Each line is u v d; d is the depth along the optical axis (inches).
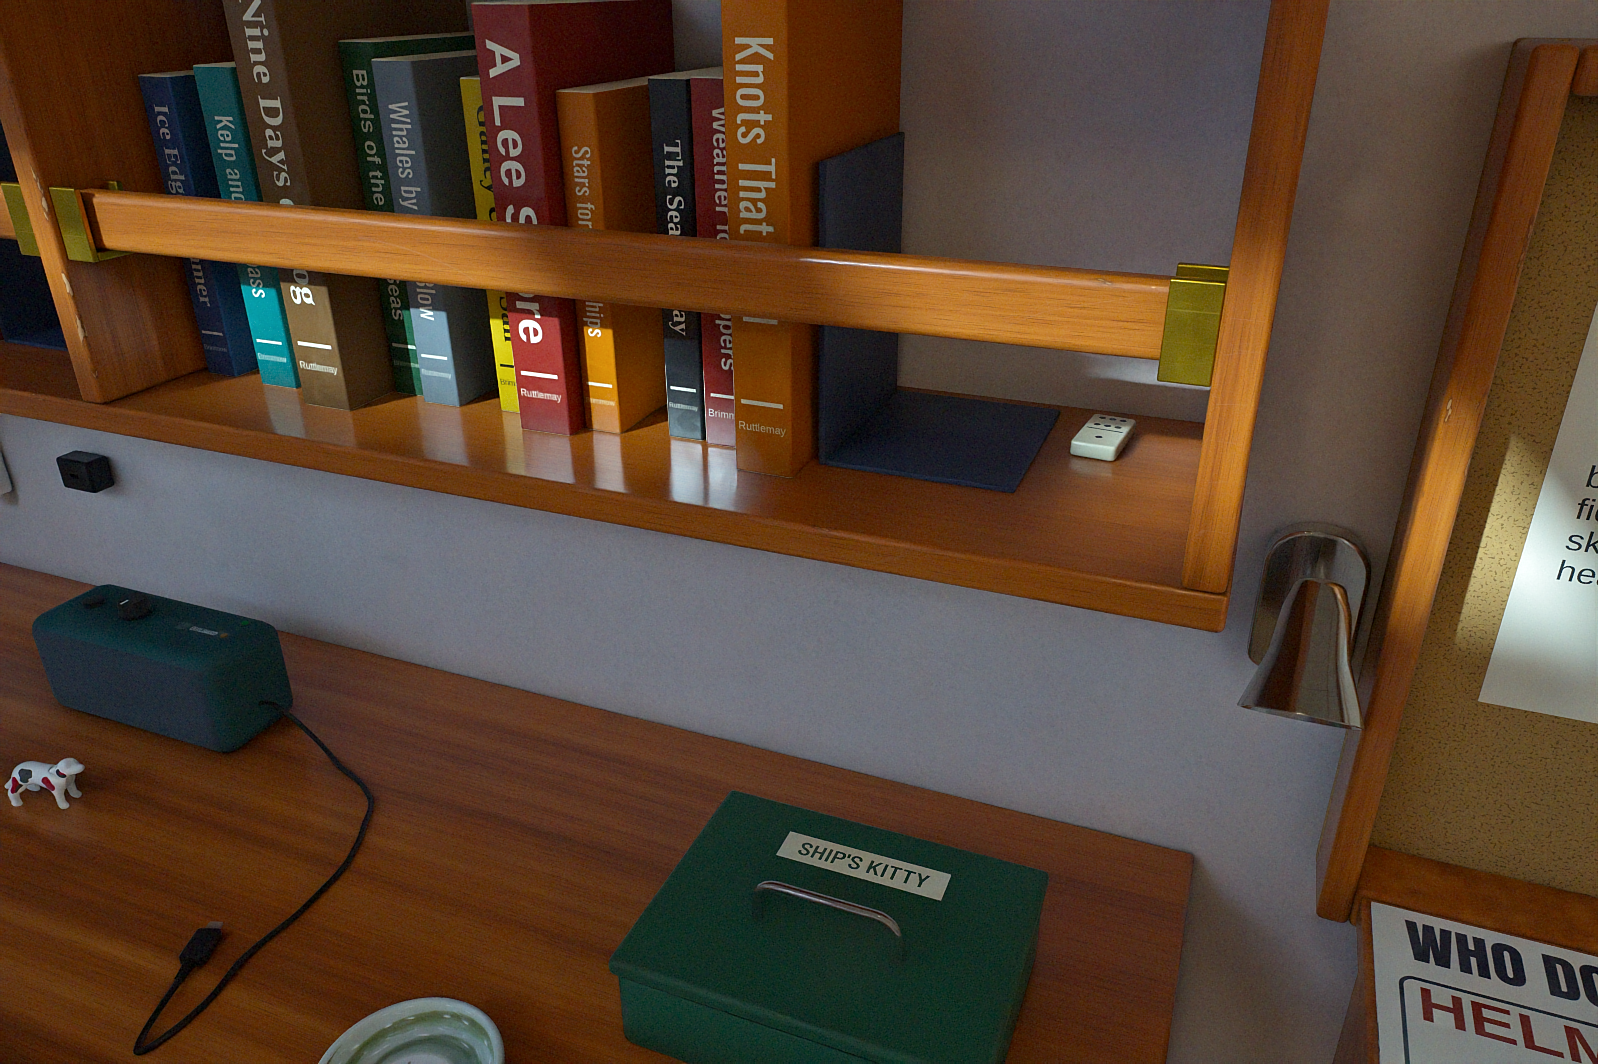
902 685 31.39
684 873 25.87
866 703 32.11
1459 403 21.13
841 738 32.96
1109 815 30.57
